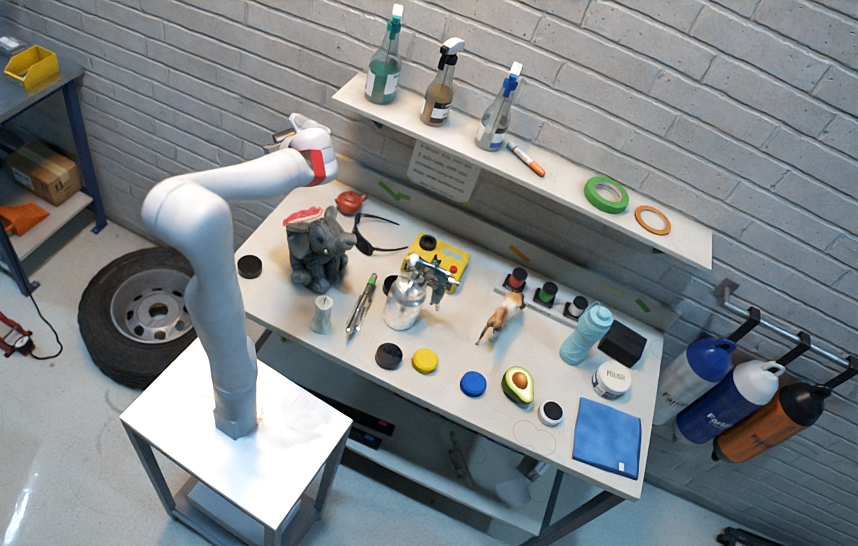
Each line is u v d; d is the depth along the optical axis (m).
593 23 1.251
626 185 1.503
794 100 1.174
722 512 2.361
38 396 2.055
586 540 2.180
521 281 1.676
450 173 1.708
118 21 1.795
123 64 1.927
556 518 2.219
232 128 1.937
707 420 1.784
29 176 2.314
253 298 1.520
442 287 1.428
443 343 1.563
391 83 1.451
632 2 1.183
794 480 2.030
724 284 1.574
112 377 2.140
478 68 1.444
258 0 1.546
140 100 2.021
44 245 2.501
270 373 1.402
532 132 1.510
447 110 1.456
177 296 2.353
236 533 1.741
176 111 1.987
